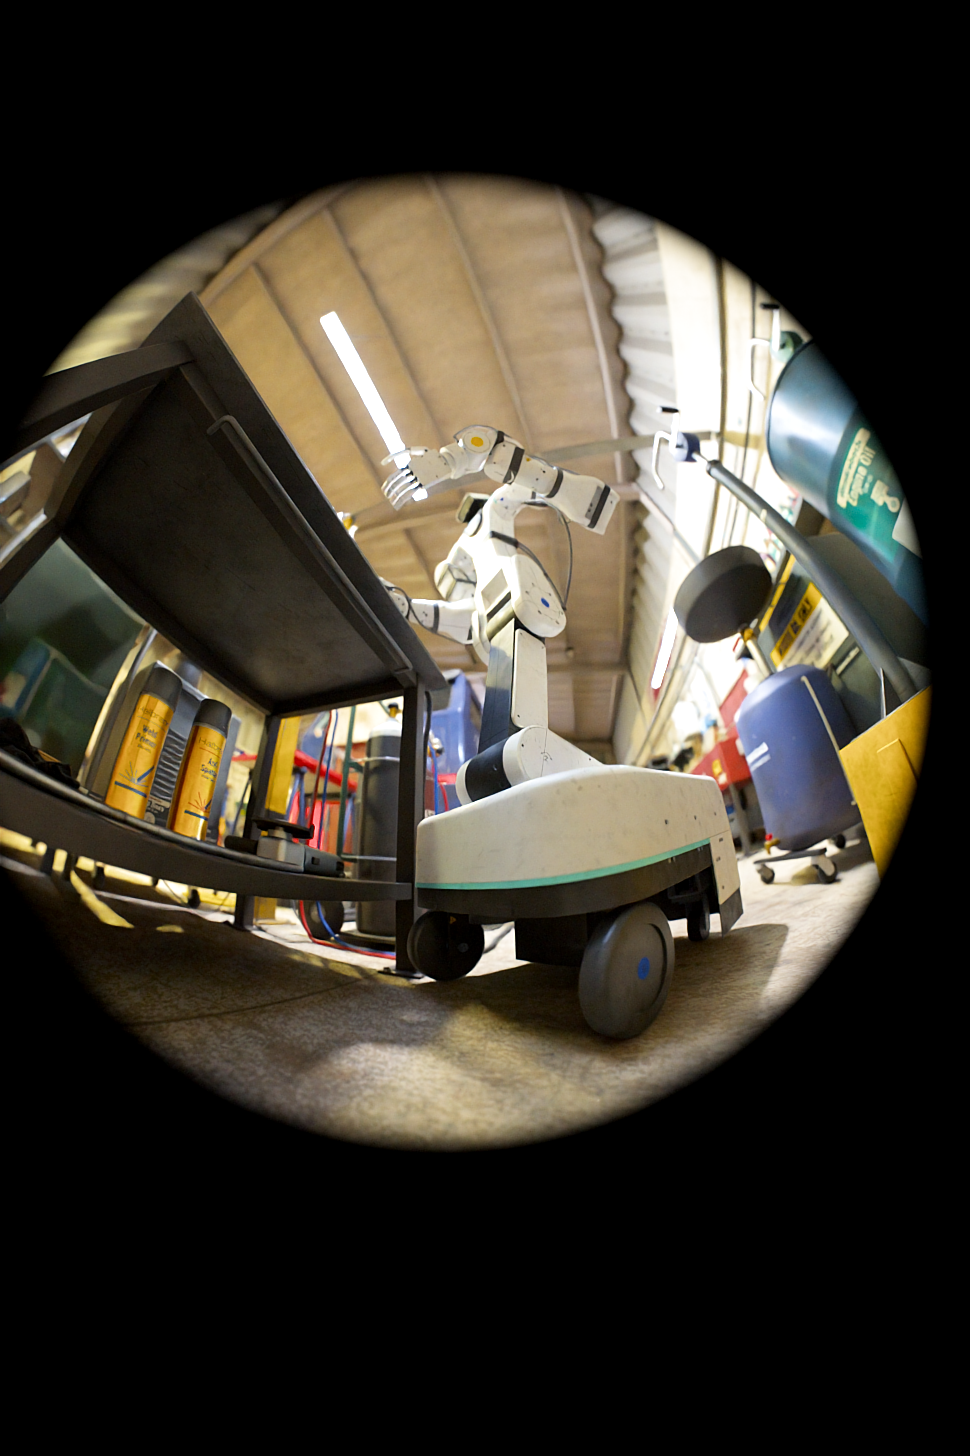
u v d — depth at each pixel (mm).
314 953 643
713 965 292
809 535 1055
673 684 4240
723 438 1542
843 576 551
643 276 1294
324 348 3014
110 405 317
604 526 792
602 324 2221
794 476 568
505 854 401
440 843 544
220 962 399
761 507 577
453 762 3365
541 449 3891
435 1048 233
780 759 618
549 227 1408
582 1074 148
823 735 516
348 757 1226
